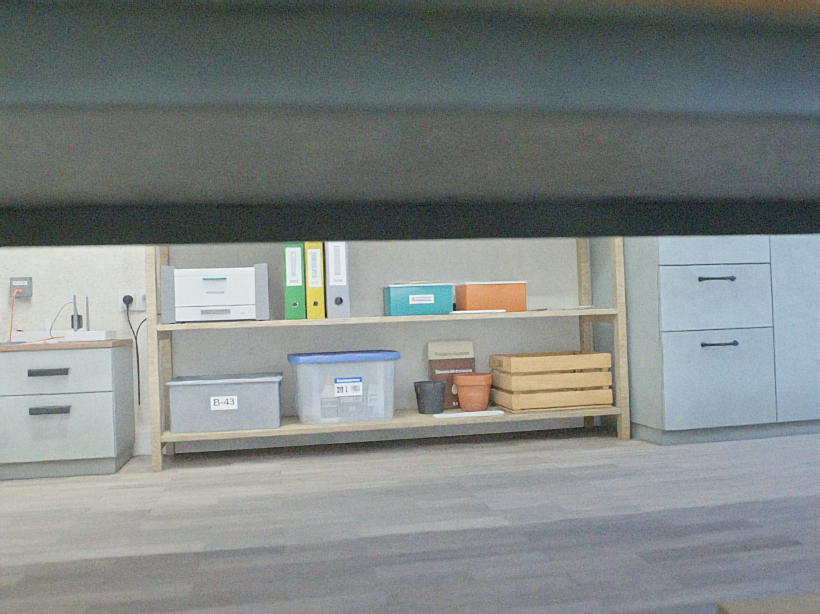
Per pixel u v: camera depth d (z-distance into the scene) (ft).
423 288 9.223
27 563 5.182
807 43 1.836
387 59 1.644
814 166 3.757
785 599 3.593
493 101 1.686
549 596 4.296
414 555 5.135
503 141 3.002
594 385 9.406
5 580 4.835
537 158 3.359
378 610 4.183
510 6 1.669
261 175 3.525
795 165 3.715
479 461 8.338
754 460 7.788
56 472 8.226
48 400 8.099
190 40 1.569
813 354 9.058
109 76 1.538
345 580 4.686
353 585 4.592
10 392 8.030
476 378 9.430
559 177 3.859
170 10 1.563
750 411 8.887
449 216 4.631
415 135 2.851
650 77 1.756
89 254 9.420
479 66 1.681
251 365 9.736
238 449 9.656
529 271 10.439
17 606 4.370
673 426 8.702
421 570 4.824
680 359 8.735
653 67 1.758
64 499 7.113
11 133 2.578
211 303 8.483
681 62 1.772
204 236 4.365
